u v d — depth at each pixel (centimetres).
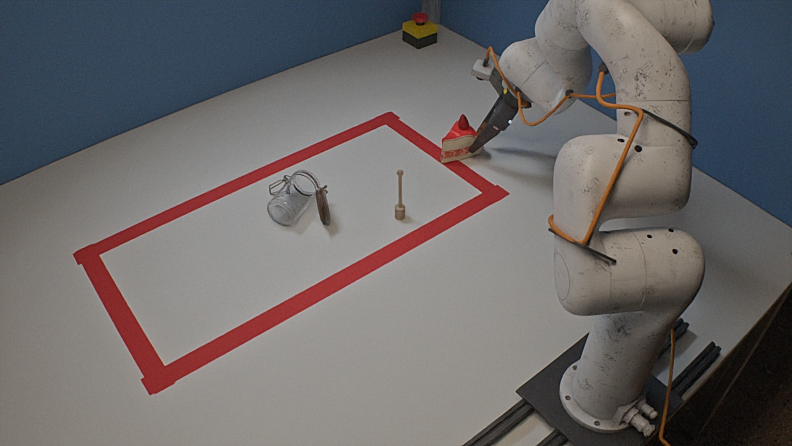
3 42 114.6
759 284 111.8
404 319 105.6
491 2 165.7
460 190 130.0
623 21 67.4
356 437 89.7
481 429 90.9
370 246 117.9
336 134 143.6
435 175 133.4
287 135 143.1
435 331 103.9
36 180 130.8
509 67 107.6
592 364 83.3
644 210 69.7
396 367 98.7
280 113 149.7
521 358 100.1
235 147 139.7
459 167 135.4
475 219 123.7
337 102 153.3
